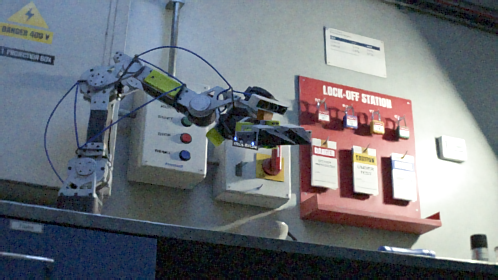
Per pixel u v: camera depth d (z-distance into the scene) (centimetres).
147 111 193.9
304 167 219.0
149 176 193.6
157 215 196.2
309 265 171.4
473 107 256.6
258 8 236.5
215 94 169.9
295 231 210.2
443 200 235.2
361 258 167.3
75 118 167.7
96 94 171.9
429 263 174.0
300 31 239.4
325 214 208.2
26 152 175.2
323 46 240.7
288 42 235.7
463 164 244.4
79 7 196.2
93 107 170.5
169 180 196.1
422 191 233.2
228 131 167.0
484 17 275.3
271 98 171.1
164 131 193.5
